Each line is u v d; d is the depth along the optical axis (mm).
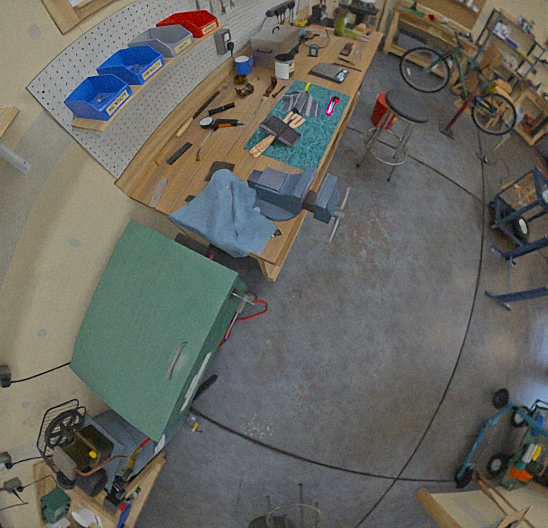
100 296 747
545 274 1512
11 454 305
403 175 1840
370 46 1100
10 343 425
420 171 1851
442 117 2063
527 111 1793
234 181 715
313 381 1466
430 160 1885
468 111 2085
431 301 1559
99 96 438
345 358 1496
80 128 432
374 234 1710
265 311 1575
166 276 757
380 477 1200
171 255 775
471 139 1982
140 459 687
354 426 1356
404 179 1829
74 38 274
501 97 1288
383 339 1513
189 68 739
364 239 1703
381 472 1215
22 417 441
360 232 1718
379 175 1842
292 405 1426
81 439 511
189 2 481
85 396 907
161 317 723
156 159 871
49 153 425
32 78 244
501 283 1545
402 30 2093
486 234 1673
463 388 1345
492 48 1180
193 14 472
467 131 2017
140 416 631
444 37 1598
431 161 1882
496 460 964
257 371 1499
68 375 759
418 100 1173
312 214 1767
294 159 835
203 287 744
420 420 1317
